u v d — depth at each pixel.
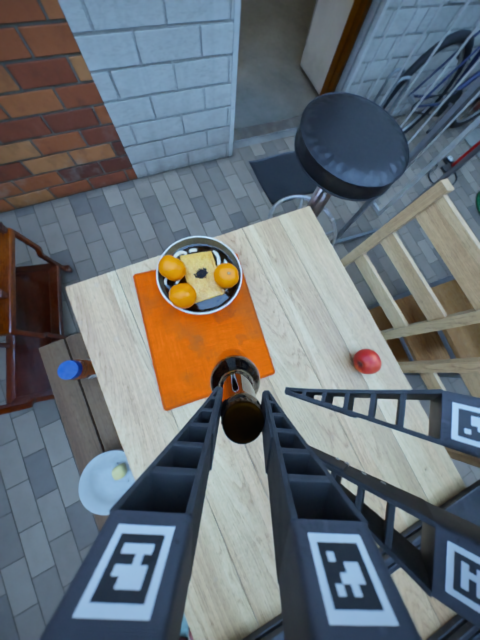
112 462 0.646
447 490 0.526
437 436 0.089
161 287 0.450
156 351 0.489
